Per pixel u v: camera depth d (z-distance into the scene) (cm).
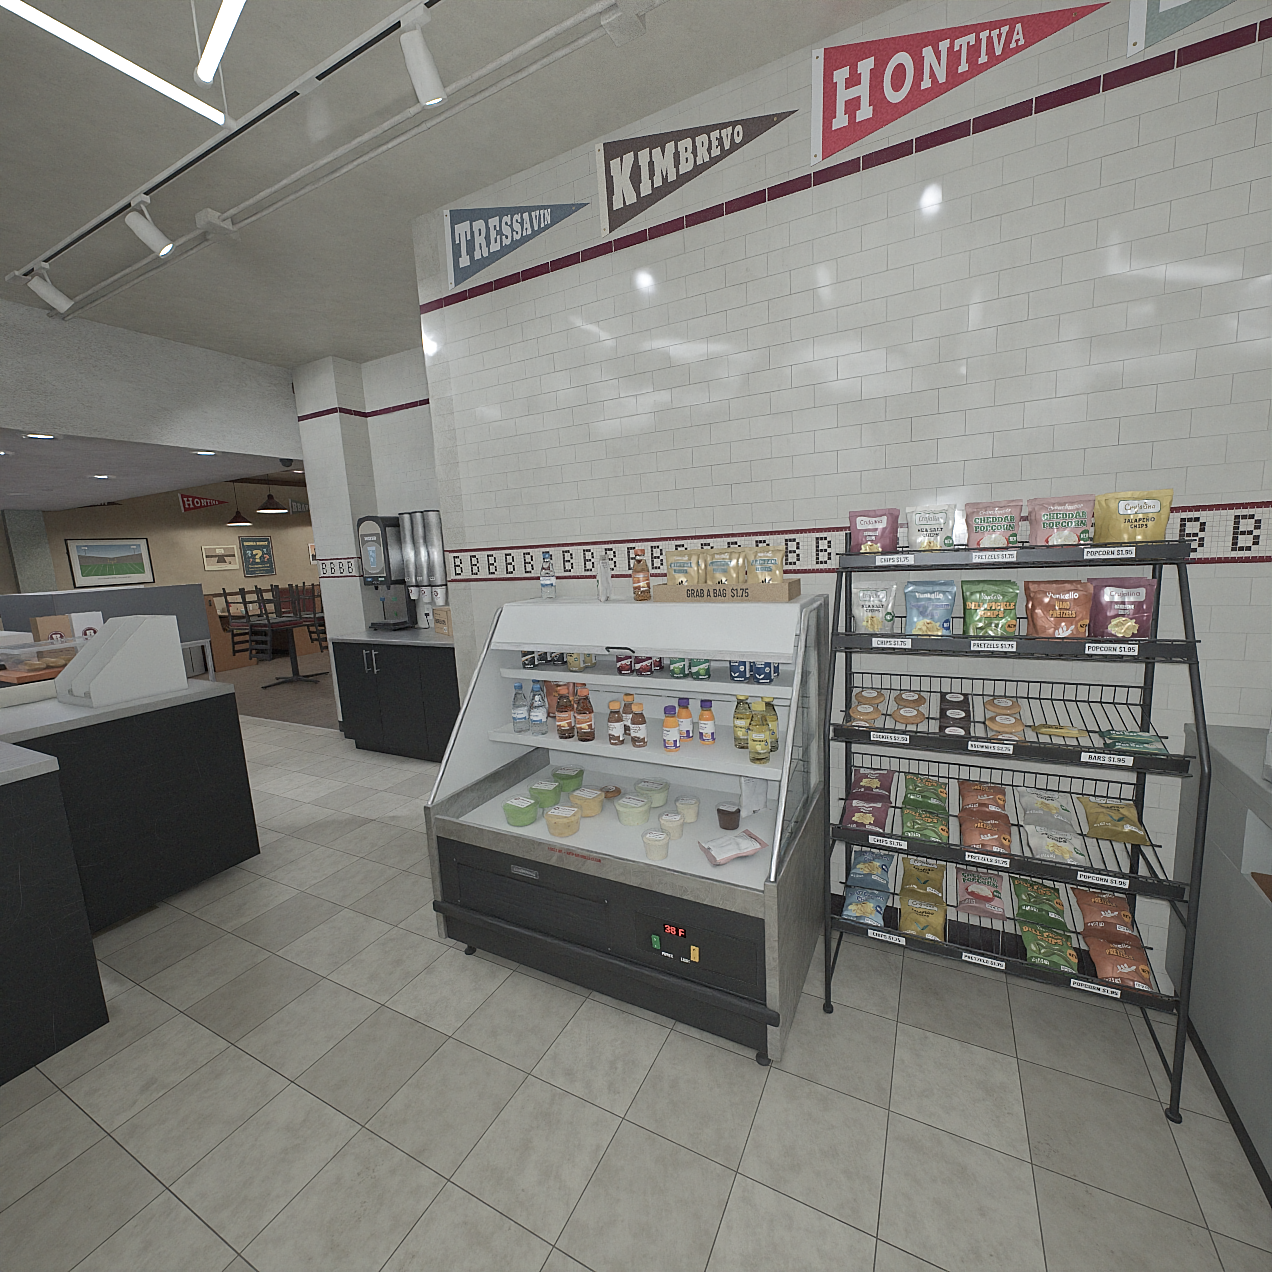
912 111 173.4
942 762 192.1
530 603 227.6
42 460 418.8
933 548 167.4
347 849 296.7
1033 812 165.3
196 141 210.1
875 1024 174.1
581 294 232.5
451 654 381.4
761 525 213.5
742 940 153.8
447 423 274.7
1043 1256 116.8
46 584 734.7
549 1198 132.1
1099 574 169.9
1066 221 161.2
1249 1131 127.7
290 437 463.0
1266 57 139.7
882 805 179.0
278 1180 139.1
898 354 184.8
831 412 196.5
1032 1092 150.7
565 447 246.9
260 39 170.7
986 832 161.5
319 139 212.4
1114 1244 118.2
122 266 293.1
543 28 172.1
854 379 191.8
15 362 325.5
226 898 258.6
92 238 267.3
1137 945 158.9
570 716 212.6
